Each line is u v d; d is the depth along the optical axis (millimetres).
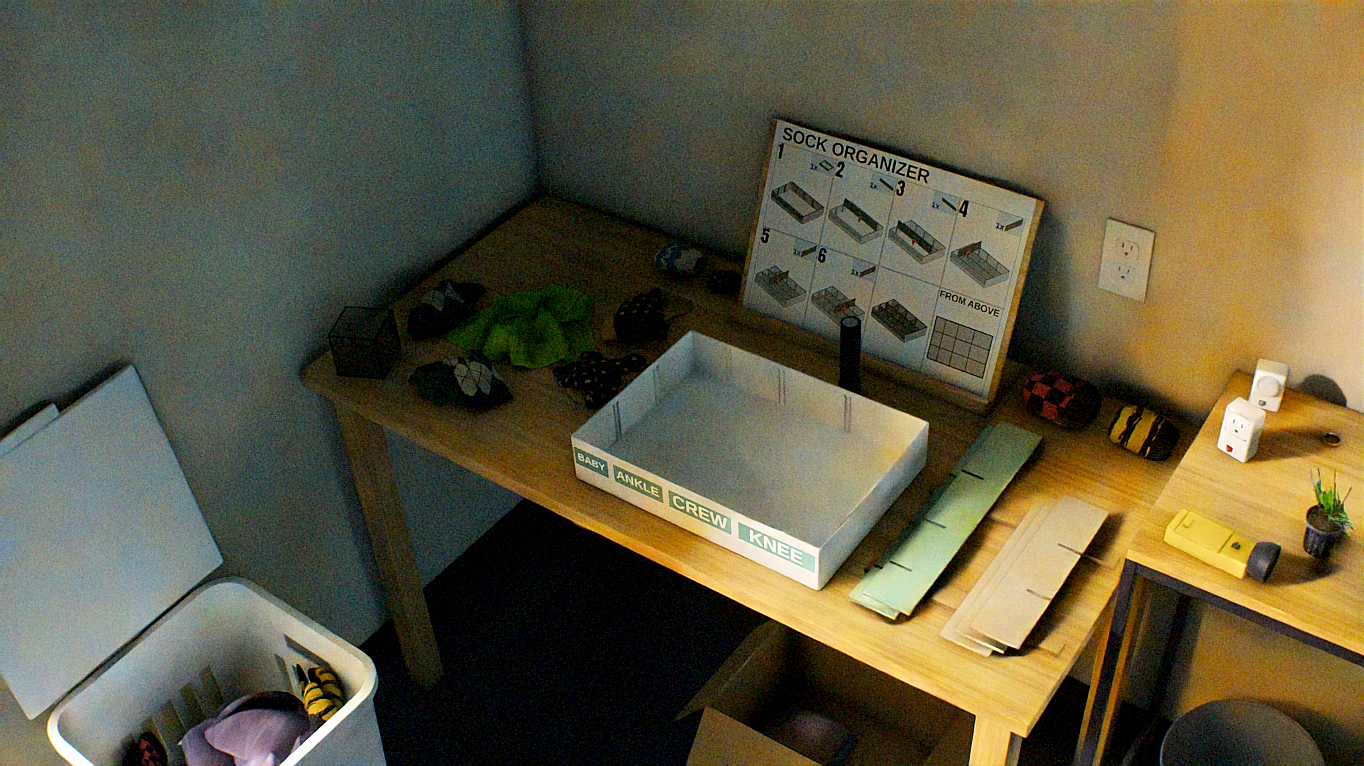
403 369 2197
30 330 1797
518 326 2220
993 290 2008
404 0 2162
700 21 2168
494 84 2403
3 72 1636
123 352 1941
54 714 1895
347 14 2076
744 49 2148
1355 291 1750
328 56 2074
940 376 2082
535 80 2458
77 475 1873
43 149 1723
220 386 2118
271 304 2151
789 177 2156
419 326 2243
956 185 2007
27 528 1824
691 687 2629
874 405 1966
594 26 2305
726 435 2034
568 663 2688
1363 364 1797
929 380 2070
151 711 2046
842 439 2015
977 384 2052
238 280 2078
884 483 1858
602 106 2396
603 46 2318
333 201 2187
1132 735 2448
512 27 2390
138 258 1910
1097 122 1854
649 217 2477
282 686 2186
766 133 2214
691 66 2230
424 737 2565
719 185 2335
